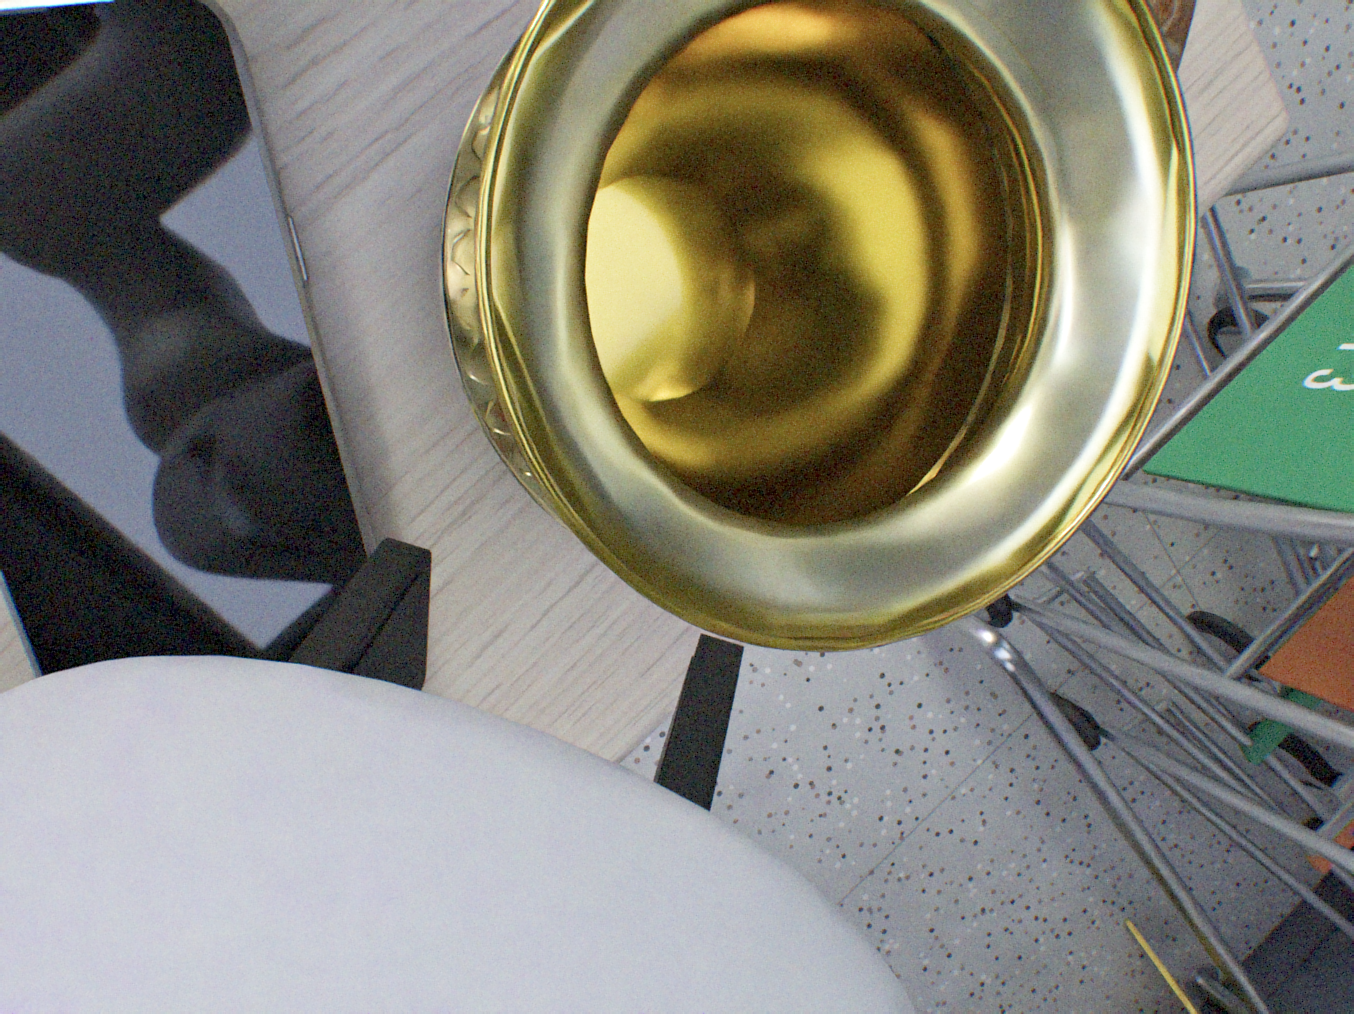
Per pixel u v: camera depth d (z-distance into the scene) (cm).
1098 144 13.0
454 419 20.7
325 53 18.3
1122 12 12.2
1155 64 12.5
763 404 21.7
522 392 10.9
